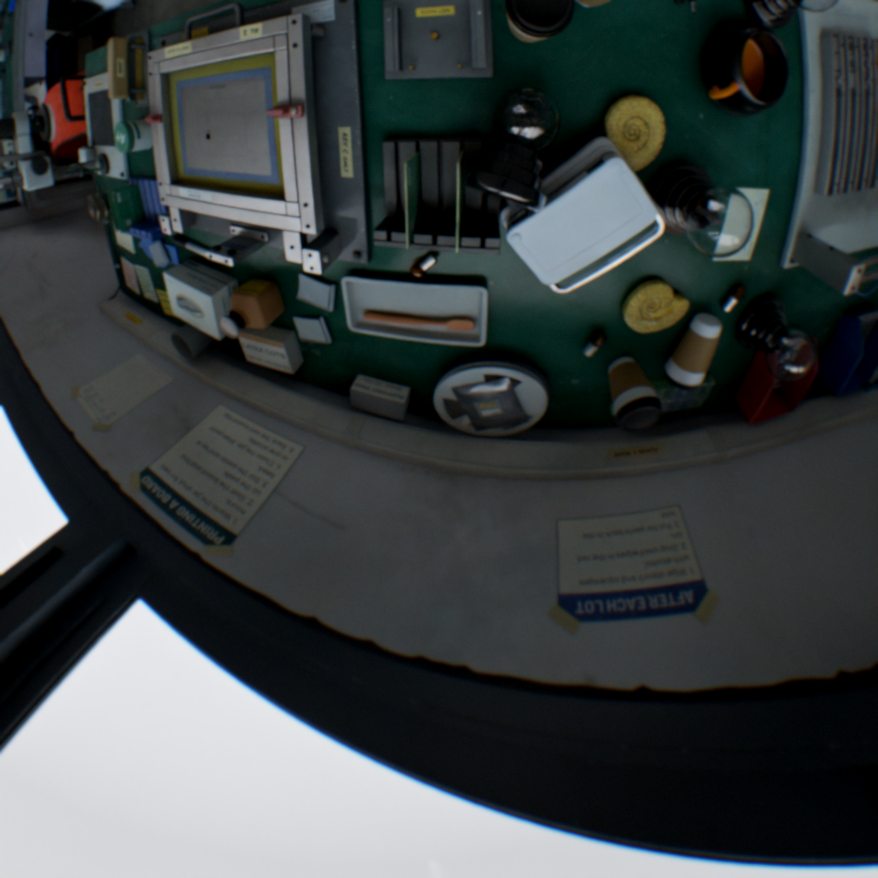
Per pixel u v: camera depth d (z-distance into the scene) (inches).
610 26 12.22
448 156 14.97
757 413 6.16
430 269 16.56
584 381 13.38
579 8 12.70
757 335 7.76
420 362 17.27
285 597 5.11
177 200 19.77
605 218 10.81
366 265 18.01
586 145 12.29
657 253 11.87
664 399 10.61
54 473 8.28
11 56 43.43
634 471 8.51
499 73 14.46
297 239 16.10
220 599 4.39
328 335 19.29
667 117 11.47
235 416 17.60
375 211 17.48
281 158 16.86
